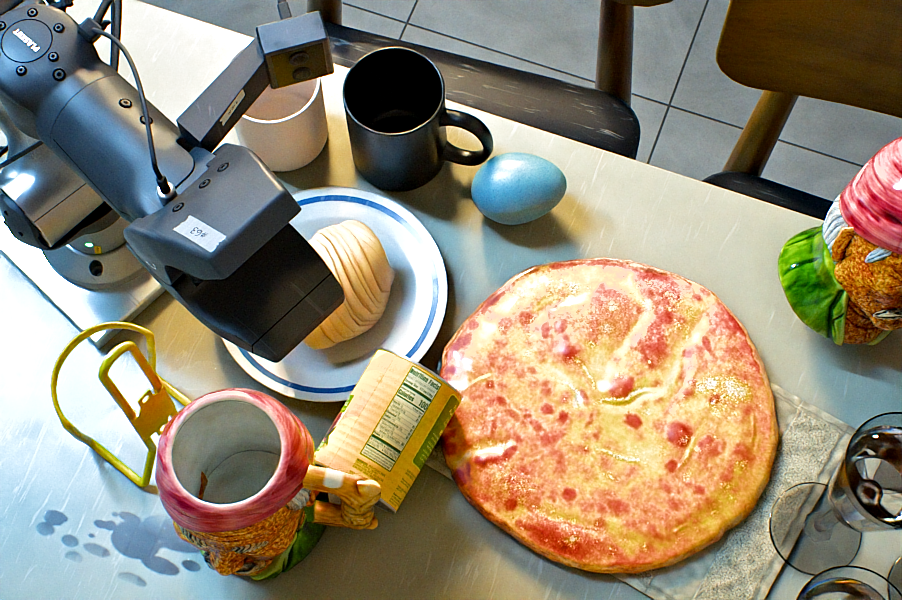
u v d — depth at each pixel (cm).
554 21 223.2
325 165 130.6
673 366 121.1
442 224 128.3
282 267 95.1
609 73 164.6
